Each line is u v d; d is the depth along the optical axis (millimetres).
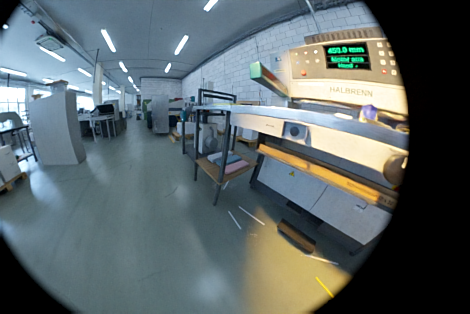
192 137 2944
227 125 566
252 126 384
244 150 2010
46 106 518
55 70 1631
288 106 504
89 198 566
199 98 1172
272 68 596
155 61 4809
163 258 293
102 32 1471
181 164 1500
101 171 1045
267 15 1063
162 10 1385
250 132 2297
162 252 333
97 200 590
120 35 1989
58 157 772
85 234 238
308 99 411
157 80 7775
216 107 606
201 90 1154
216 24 1997
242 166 848
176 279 169
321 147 134
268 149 343
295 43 1009
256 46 2002
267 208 610
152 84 7691
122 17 1244
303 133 190
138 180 1044
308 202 332
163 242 407
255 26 1662
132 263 209
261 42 1837
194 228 539
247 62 2567
